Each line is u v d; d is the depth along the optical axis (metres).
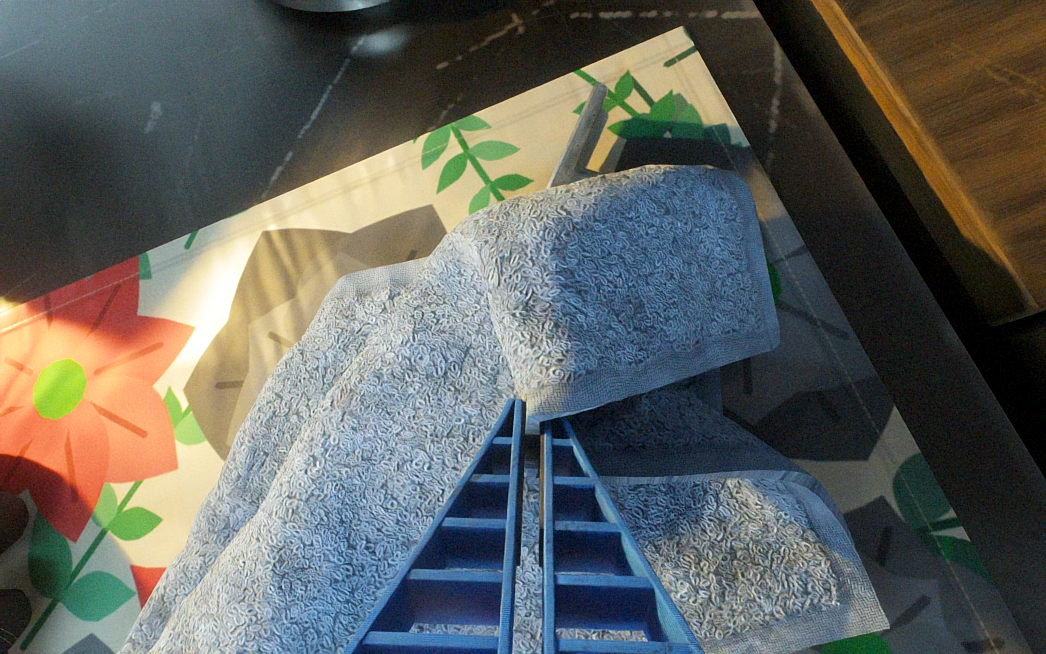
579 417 0.168
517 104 0.242
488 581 0.111
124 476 0.229
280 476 0.184
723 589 0.176
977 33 0.220
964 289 0.248
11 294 0.261
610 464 0.157
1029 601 0.174
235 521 0.203
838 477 0.189
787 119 0.223
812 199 0.214
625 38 0.243
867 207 0.210
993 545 0.179
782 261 0.209
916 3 0.226
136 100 0.277
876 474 0.188
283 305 0.237
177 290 0.246
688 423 0.166
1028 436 0.244
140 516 0.224
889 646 0.176
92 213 0.265
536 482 0.158
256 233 0.247
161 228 0.257
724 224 0.188
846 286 0.205
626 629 0.120
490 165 0.237
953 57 0.219
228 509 0.203
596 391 0.152
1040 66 0.213
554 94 0.241
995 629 0.173
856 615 0.171
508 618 0.104
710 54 0.235
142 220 0.260
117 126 0.275
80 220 0.265
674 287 0.176
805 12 0.253
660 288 0.173
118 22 0.292
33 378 0.247
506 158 0.237
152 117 0.273
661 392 0.171
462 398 0.180
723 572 0.177
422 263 0.211
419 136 0.247
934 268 0.261
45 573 0.225
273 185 0.253
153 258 0.252
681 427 0.164
